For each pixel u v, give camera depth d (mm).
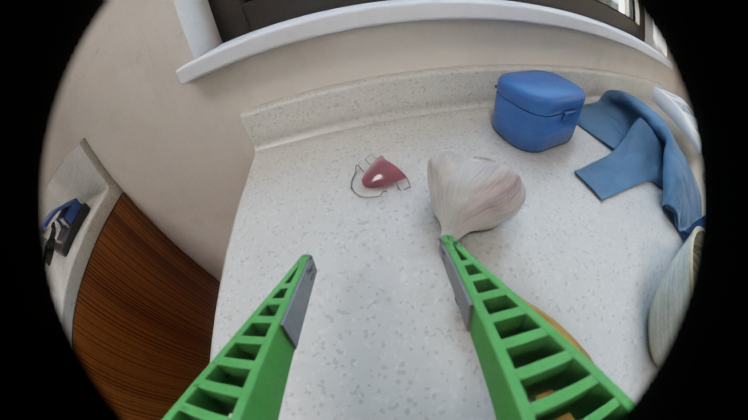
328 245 178
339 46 233
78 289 161
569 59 257
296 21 198
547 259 141
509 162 210
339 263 166
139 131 241
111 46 145
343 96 260
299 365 121
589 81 265
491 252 154
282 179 238
